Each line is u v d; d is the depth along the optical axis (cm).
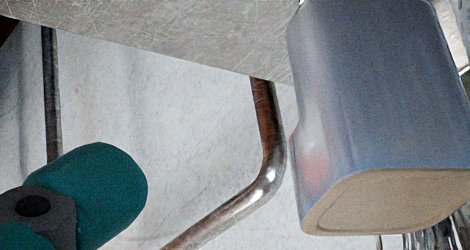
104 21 59.7
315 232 49.9
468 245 61.5
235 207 83.8
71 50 157.1
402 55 48.2
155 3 58.7
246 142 105.9
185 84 120.7
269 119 82.2
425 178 45.5
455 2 58.1
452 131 46.3
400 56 48.1
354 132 44.5
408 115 45.8
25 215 19.4
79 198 20.2
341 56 47.0
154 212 121.5
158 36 62.3
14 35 184.9
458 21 58.1
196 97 117.6
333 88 46.1
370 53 47.5
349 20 48.4
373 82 46.4
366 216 49.2
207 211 110.3
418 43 49.1
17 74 178.9
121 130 134.6
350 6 49.0
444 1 63.9
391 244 82.7
